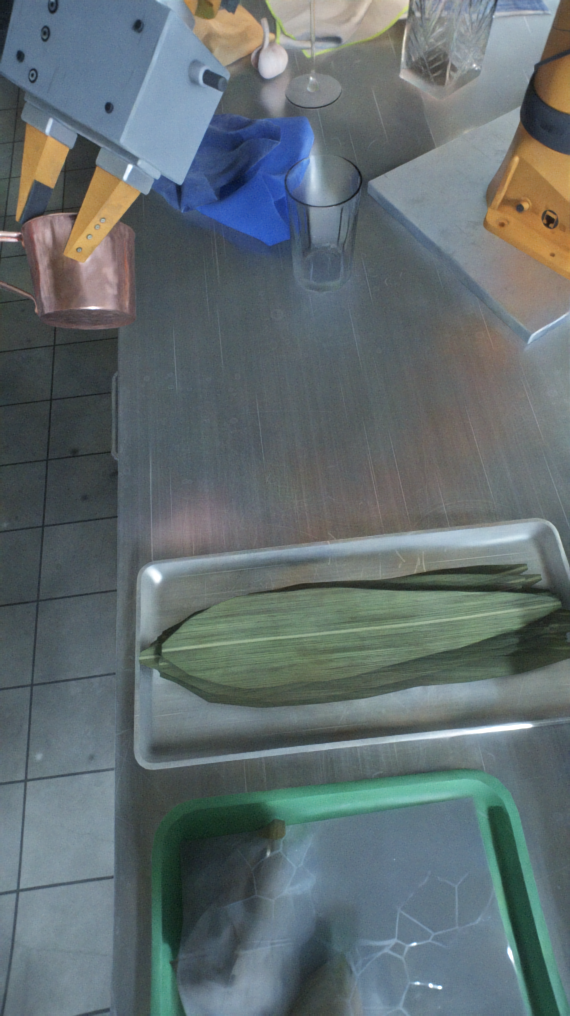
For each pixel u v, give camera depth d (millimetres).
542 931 451
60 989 1138
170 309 761
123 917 485
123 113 357
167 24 340
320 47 978
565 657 531
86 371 1759
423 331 726
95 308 437
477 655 527
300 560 604
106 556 1504
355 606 541
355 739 515
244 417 686
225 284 774
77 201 2077
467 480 637
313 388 698
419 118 897
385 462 651
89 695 1361
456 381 692
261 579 600
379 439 664
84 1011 1124
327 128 898
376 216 813
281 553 595
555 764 517
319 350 722
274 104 929
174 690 558
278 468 655
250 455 664
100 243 433
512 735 528
